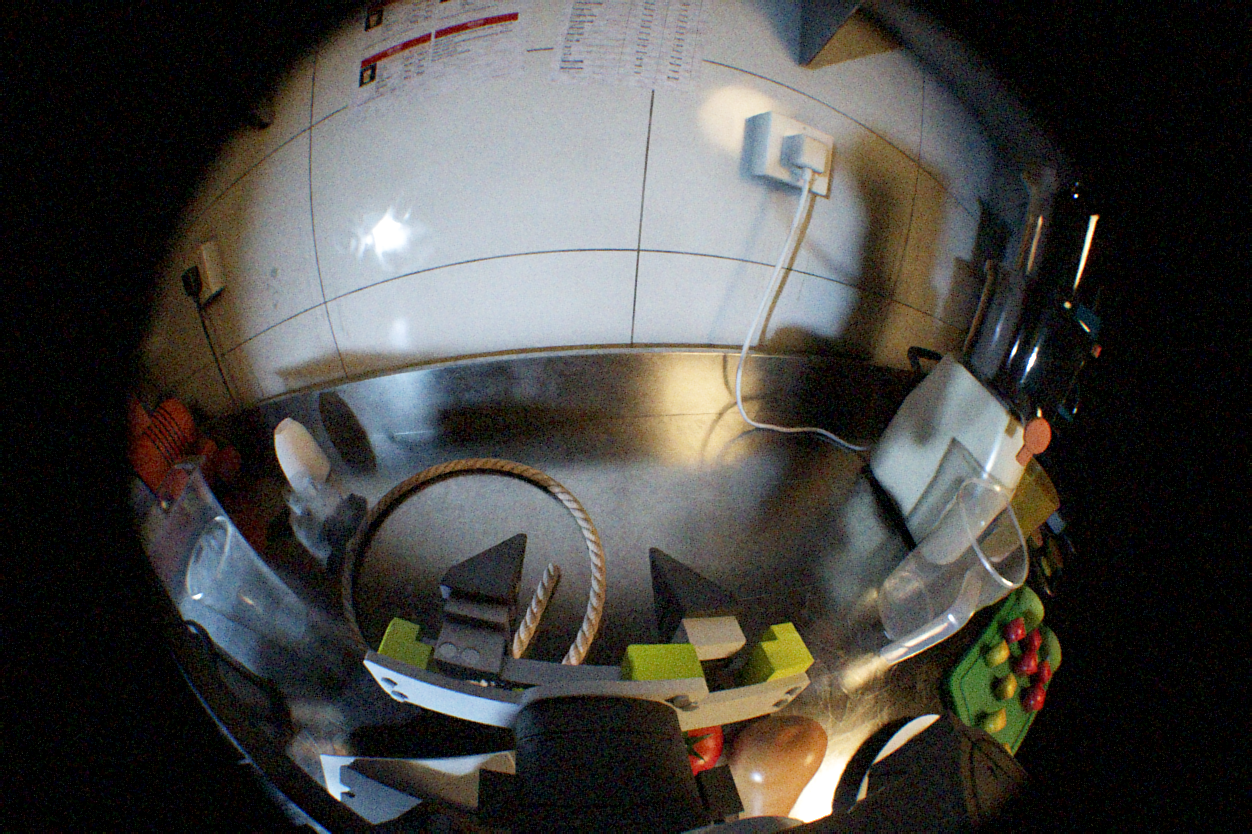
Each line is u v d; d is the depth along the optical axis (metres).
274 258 0.157
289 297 0.205
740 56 0.144
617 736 0.059
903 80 0.111
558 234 0.283
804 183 0.230
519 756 0.055
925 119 0.150
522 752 0.055
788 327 0.401
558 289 0.324
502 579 0.109
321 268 0.208
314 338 0.259
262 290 0.171
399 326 0.300
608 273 0.323
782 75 0.158
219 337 0.154
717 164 0.249
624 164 0.242
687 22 0.110
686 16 0.103
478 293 0.305
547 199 0.254
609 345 0.382
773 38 0.117
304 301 0.221
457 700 0.068
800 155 0.201
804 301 0.376
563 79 0.158
